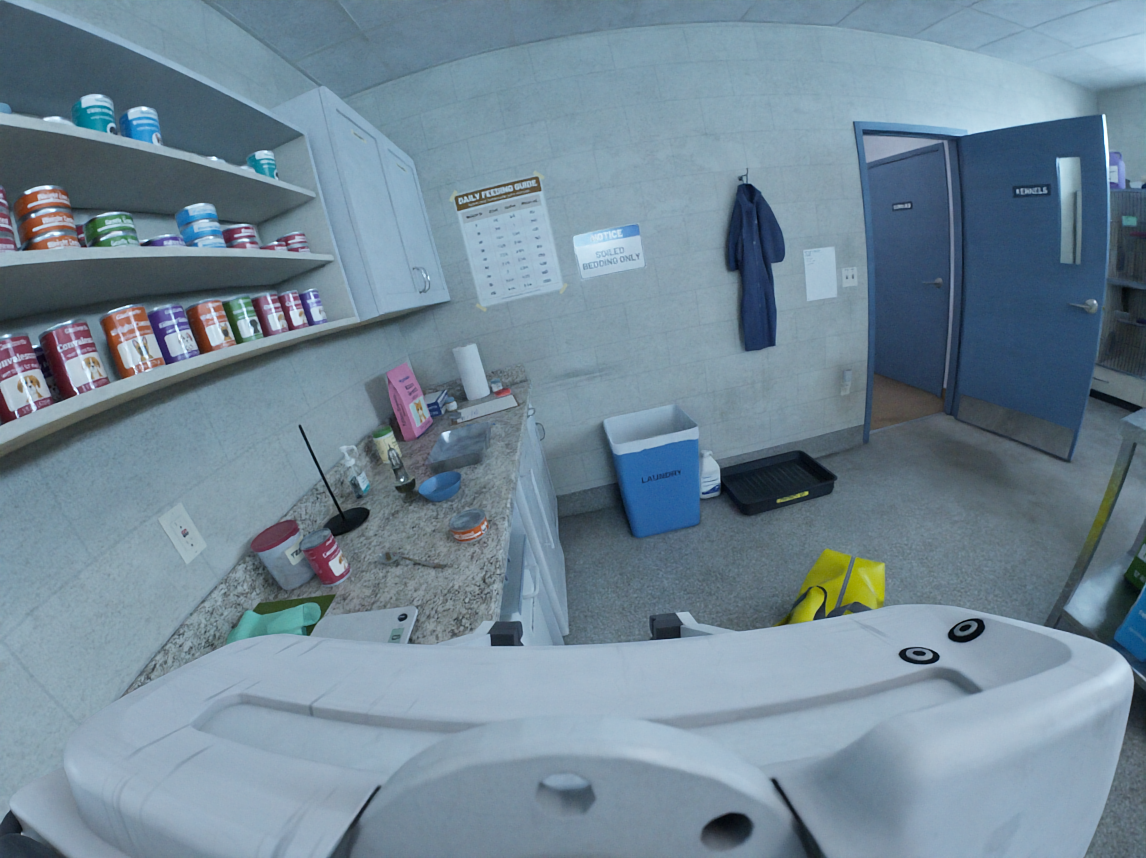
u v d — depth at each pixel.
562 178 1.825
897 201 2.663
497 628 0.134
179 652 0.550
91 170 0.372
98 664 0.401
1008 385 1.960
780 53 1.562
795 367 2.277
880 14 1.283
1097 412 1.925
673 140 1.764
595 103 1.679
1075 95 1.426
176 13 0.559
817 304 2.128
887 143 2.507
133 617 0.493
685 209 1.908
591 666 0.082
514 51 1.549
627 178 1.837
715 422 2.390
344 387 1.428
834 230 1.958
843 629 0.084
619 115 1.707
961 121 1.648
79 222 0.441
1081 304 1.358
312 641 0.094
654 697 0.067
